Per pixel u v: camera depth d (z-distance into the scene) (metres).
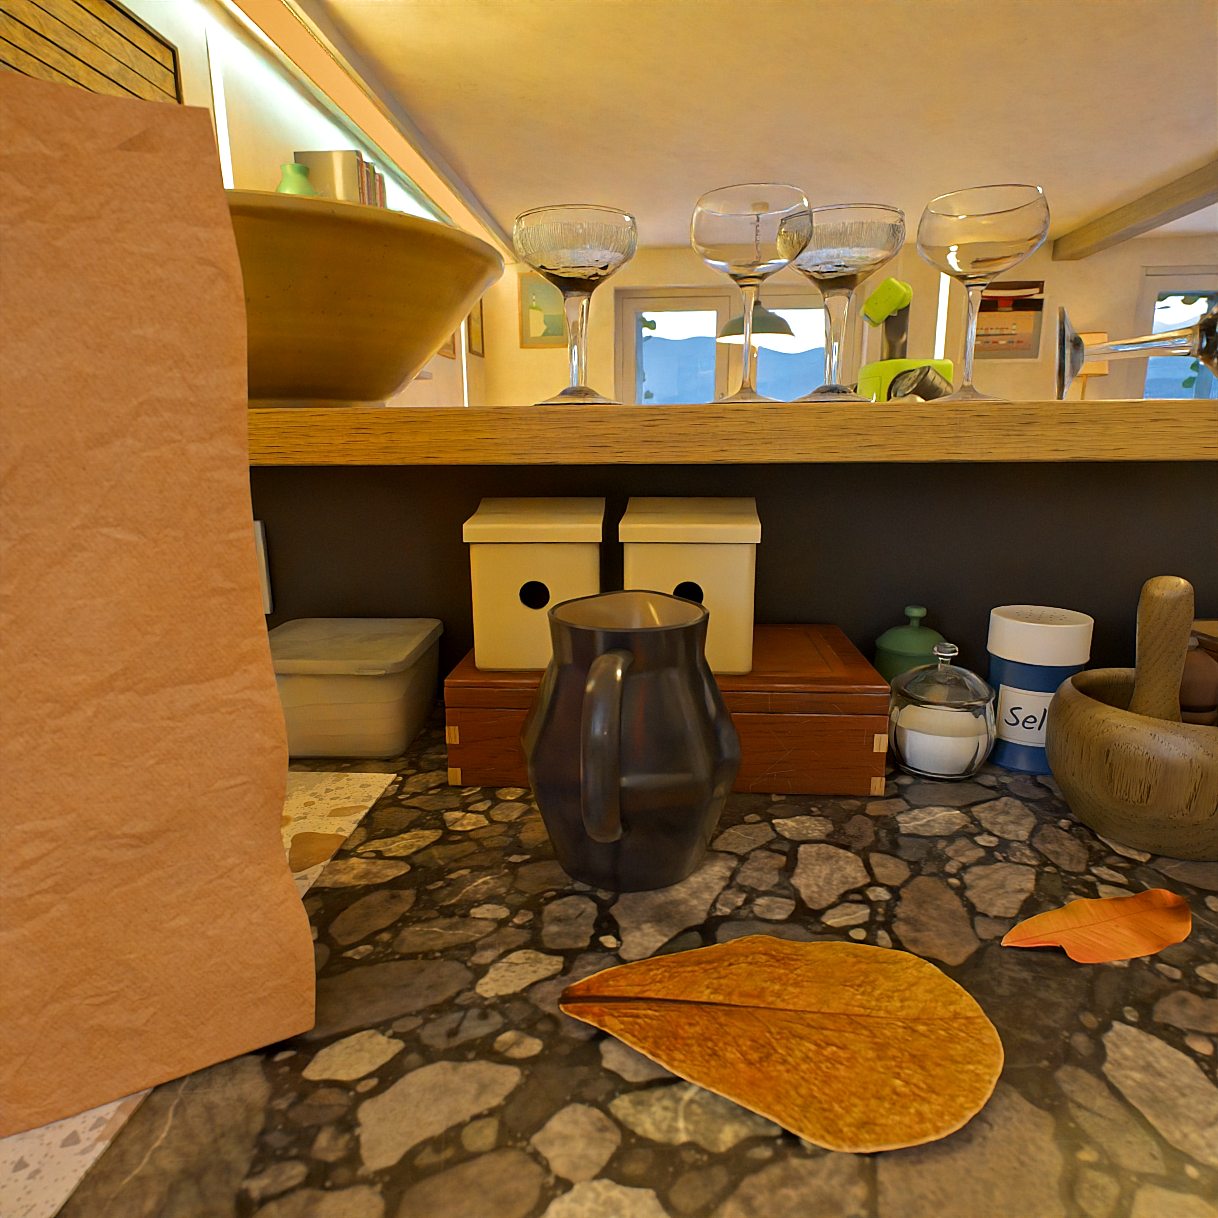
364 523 0.723
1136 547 0.680
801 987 0.348
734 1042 0.319
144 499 0.269
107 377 0.256
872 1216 0.257
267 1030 0.323
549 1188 0.268
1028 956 0.383
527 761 0.435
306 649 0.628
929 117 2.856
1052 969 0.374
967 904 0.425
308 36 2.103
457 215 3.851
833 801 0.544
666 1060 0.313
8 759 0.262
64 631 0.265
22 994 0.273
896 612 0.707
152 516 0.272
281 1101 0.303
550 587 0.552
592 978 0.361
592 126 2.915
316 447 0.554
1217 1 2.092
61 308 0.247
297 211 0.486
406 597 0.736
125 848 0.283
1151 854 0.474
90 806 0.275
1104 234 4.183
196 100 1.974
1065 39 2.290
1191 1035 0.333
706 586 0.543
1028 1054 0.323
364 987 0.365
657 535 0.536
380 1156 0.280
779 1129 0.289
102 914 0.285
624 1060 0.322
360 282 0.544
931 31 2.238
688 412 0.531
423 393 3.845
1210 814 0.438
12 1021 0.273
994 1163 0.275
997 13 2.144
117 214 0.250
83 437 0.257
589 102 2.702
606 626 0.489
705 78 2.525
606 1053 0.325
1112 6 2.113
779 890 0.440
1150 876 0.450
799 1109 0.292
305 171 2.278
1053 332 4.850
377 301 0.563
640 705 0.407
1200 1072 0.313
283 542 0.732
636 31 2.225
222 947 0.307
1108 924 0.398
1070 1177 0.270
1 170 0.232
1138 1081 0.309
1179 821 0.446
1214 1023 0.339
